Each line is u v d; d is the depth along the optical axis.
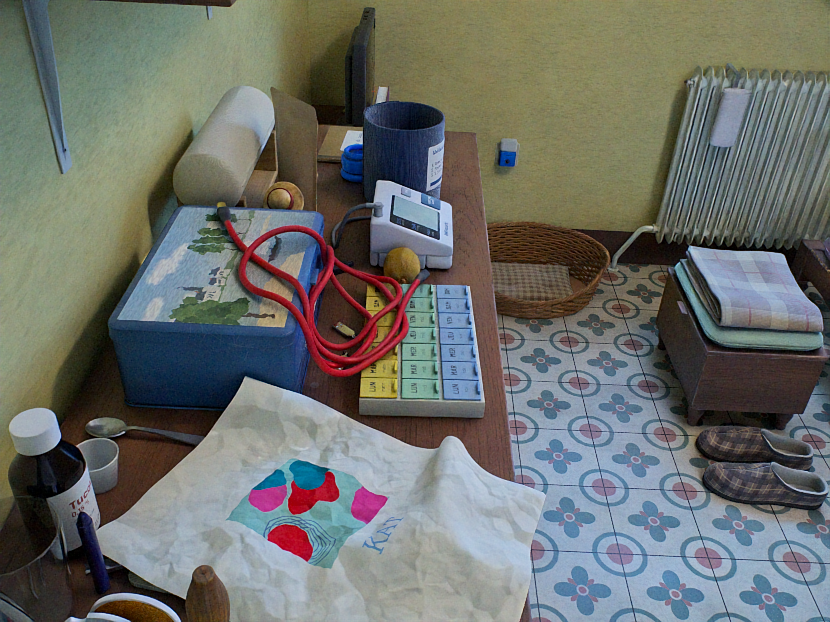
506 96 2.501
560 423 2.110
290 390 0.790
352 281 1.019
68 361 0.809
